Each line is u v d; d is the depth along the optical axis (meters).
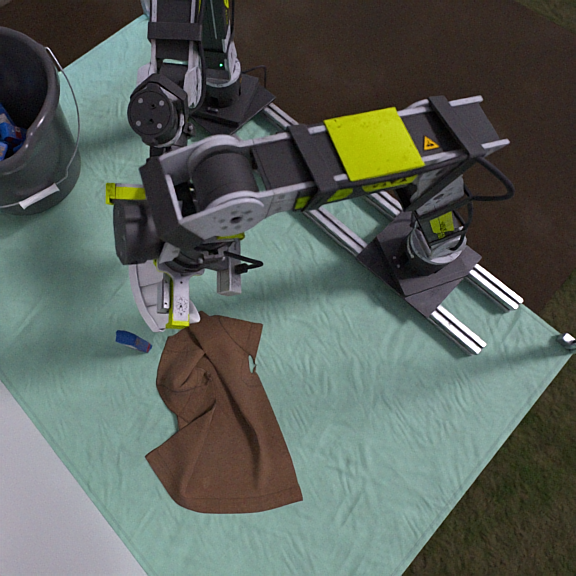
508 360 0.751
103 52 1.017
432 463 0.698
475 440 0.708
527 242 1.664
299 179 0.326
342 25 2.072
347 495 0.685
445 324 0.745
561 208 1.711
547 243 1.661
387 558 0.654
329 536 0.666
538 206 1.716
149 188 0.325
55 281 0.822
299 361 0.759
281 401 0.736
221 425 0.723
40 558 0.484
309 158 0.324
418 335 0.770
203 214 0.305
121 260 0.365
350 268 0.816
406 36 2.038
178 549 0.665
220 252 0.385
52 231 0.858
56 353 0.774
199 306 0.798
